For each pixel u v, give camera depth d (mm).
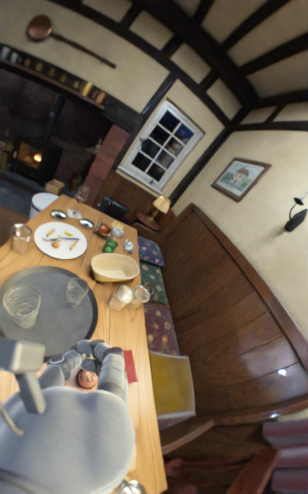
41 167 1525
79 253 641
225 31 555
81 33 599
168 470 276
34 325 327
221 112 1330
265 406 356
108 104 1158
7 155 1297
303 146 640
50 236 602
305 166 618
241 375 524
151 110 1283
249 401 423
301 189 626
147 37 729
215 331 771
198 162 1762
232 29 505
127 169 1784
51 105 1419
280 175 775
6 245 423
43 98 1315
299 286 517
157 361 629
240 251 850
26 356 51
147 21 604
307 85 560
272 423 304
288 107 774
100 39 684
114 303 584
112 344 445
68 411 51
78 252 644
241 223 968
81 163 2134
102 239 854
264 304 605
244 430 370
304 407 229
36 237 533
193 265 1184
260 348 523
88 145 1967
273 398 358
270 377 418
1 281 338
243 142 1211
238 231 969
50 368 110
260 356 503
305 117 628
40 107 1388
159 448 232
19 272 386
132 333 526
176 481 198
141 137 1538
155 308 1054
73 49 699
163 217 2186
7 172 1417
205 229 1227
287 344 434
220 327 757
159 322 952
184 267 1271
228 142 1444
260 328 569
